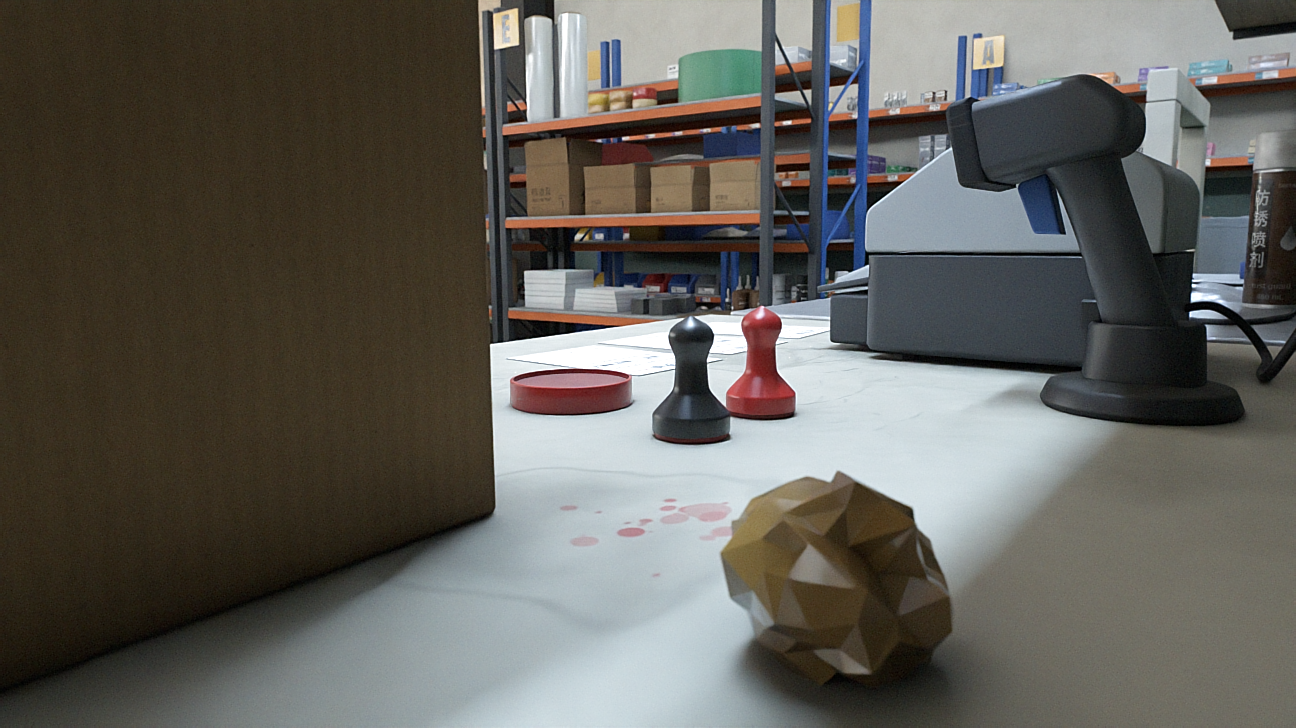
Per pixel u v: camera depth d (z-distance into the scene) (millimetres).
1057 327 619
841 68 3816
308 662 209
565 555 278
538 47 4090
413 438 285
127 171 207
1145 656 208
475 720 183
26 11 189
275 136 237
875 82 5546
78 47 197
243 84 229
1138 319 485
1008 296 637
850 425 464
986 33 5105
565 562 272
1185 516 311
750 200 3509
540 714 185
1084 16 4785
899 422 470
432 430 291
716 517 312
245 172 231
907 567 194
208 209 224
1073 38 4831
